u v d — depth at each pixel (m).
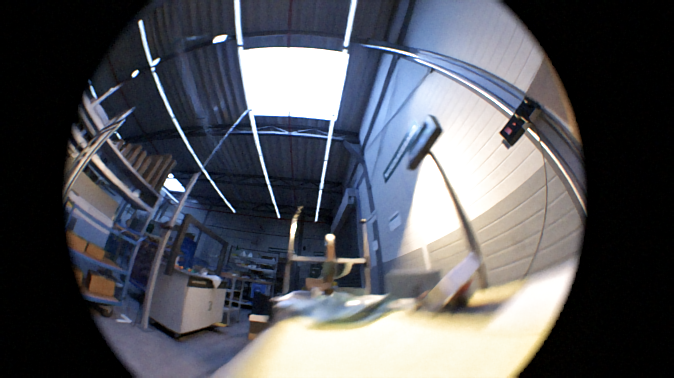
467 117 0.820
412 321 0.178
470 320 0.103
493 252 0.584
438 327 0.122
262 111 3.927
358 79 3.006
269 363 0.073
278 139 4.673
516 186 0.470
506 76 0.379
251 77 3.053
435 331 0.113
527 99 0.130
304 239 7.779
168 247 1.683
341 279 4.226
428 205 1.330
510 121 0.213
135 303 0.802
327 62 2.948
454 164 1.010
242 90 3.221
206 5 1.142
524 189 0.415
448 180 0.423
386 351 0.096
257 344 0.106
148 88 2.215
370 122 3.080
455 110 0.934
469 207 0.843
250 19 1.723
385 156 2.407
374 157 2.900
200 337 0.988
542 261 0.240
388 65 2.138
